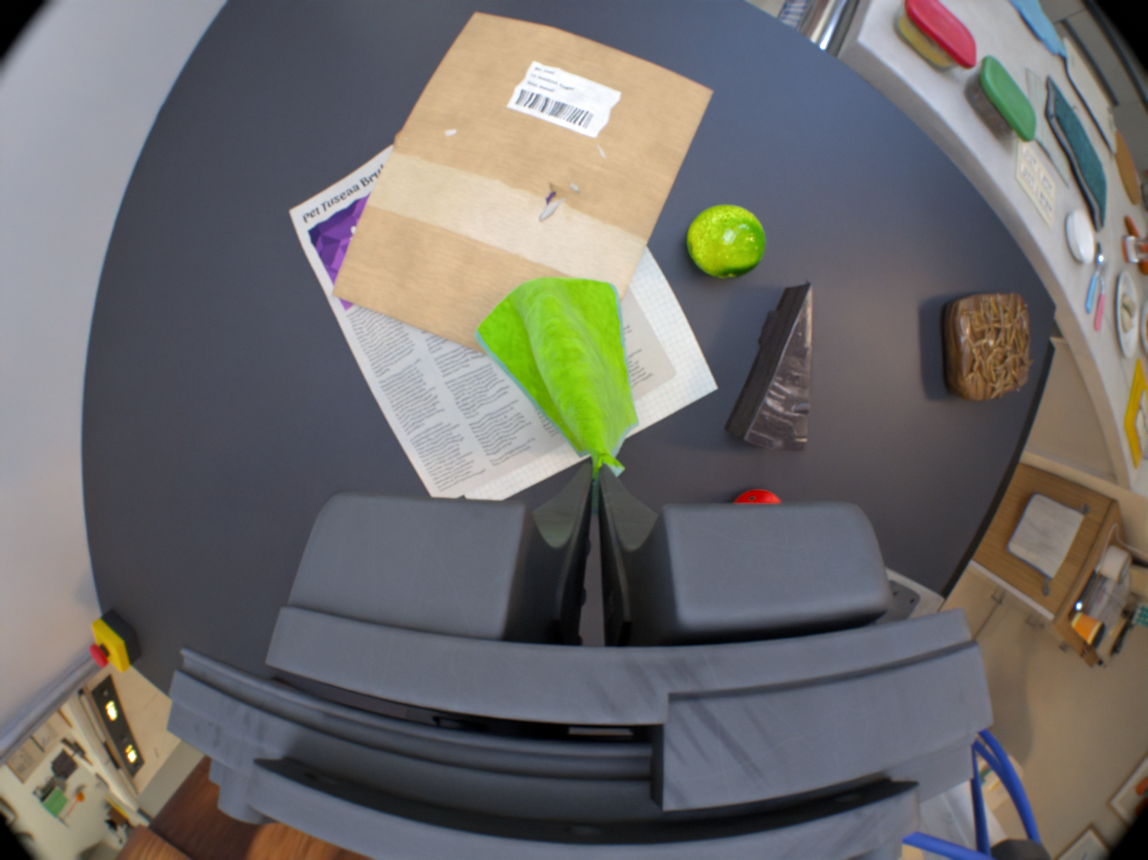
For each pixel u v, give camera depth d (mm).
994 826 94
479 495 333
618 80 254
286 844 207
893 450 333
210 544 343
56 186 151
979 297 268
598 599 358
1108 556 487
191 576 354
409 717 62
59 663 264
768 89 257
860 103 255
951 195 273
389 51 243
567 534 75
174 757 1292
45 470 251
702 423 323
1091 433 465
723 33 243
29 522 227
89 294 261
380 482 329
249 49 224
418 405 315
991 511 360
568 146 268
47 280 191
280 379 307
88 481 325
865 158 269
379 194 271
